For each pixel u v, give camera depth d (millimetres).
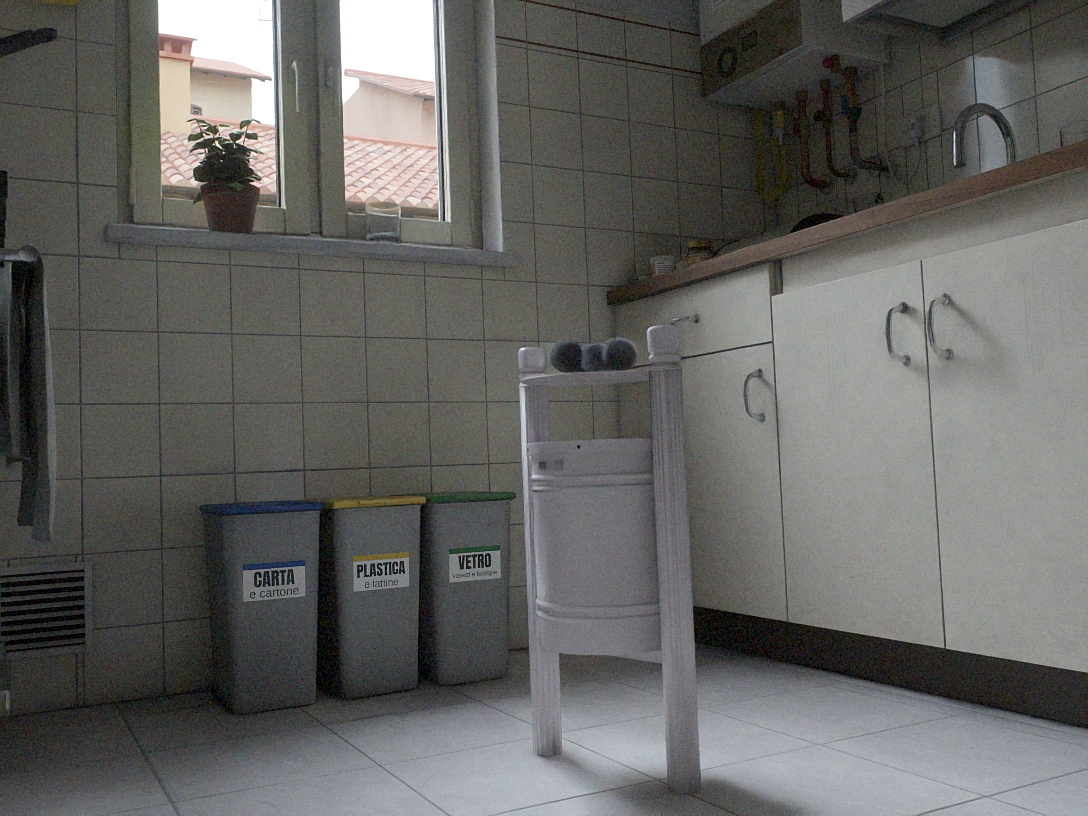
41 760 1674
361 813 1352
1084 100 2165
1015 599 1658
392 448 2404
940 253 1807
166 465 2166
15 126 2075
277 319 2298
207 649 2179
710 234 2892
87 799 1458
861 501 1950
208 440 2210
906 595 1855
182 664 2153
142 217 2266
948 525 1773
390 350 2419
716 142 2925
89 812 1400
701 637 2506
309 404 2319
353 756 1626
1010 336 1663
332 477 2332
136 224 2281
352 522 2039
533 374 1618
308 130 2481
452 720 1834
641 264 2774
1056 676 1670
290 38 2454
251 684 1943
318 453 2321
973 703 1810
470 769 1531
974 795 1329
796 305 2104
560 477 1450
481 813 1334
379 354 2405
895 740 1597
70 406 2087
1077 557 1563
